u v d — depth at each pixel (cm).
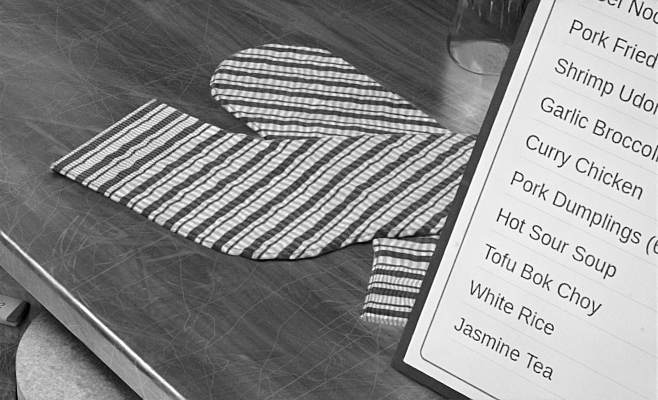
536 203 82.9
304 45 110.5
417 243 95.0
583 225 81.7
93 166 99.0
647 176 80.0
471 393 84.9
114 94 105.6
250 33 112.1
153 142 101.2
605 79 81.0
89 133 102.2
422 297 86.2
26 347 105.5
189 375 86.2
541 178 82.7
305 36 112.1
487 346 84.4
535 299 83.0
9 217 95.5
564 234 82.2
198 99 105.7
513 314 83.6
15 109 103.8
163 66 108.4
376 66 109.7
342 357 87.9
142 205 96.3
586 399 81.8
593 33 81.2
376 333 89.5
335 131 102.7
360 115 104.6
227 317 89.8
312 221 96.0
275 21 113.4
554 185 82.4
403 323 89.8
